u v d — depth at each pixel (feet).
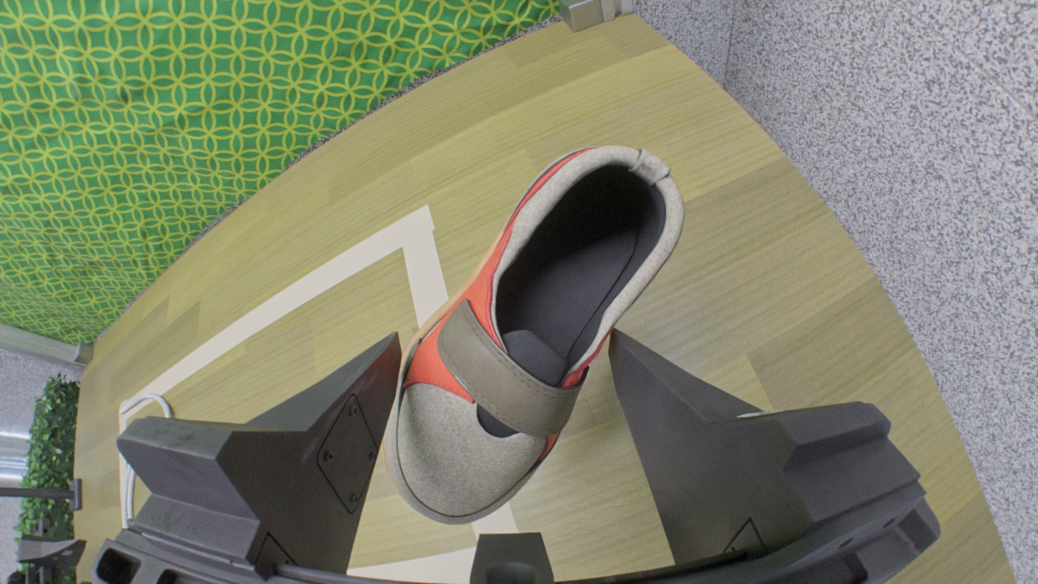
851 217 2.459
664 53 1.126
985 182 1.171
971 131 1.144
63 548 0.521
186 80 0.954
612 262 0.449
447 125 1.254
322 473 0.235
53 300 1.278
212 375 1.167
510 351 0.316
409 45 1.284
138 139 1.026
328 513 0.237
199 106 1.053
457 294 0.431
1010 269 1.155
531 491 0.758
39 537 0.525
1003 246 1.169
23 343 1.243
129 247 1.351
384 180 1.237
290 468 0.200
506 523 0.742
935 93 1.264
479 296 0.362
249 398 1.070
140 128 0.991
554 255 0.443
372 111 2.378
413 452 0.382
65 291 1.306
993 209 1.172
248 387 1.088
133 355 1.442
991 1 0.731
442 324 0.394
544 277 0.442
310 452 0.223
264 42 1.008
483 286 0.371
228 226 1.484
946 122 1.277
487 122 1.203
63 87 0.696
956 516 0.439
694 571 0.173
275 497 0.181
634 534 0.667
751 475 0.187
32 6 0.453
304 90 1.239
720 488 0.215
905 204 1.840
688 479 0.254
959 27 0.940
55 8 0.500
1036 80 0.707
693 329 0.793
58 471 1.918
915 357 0.601
